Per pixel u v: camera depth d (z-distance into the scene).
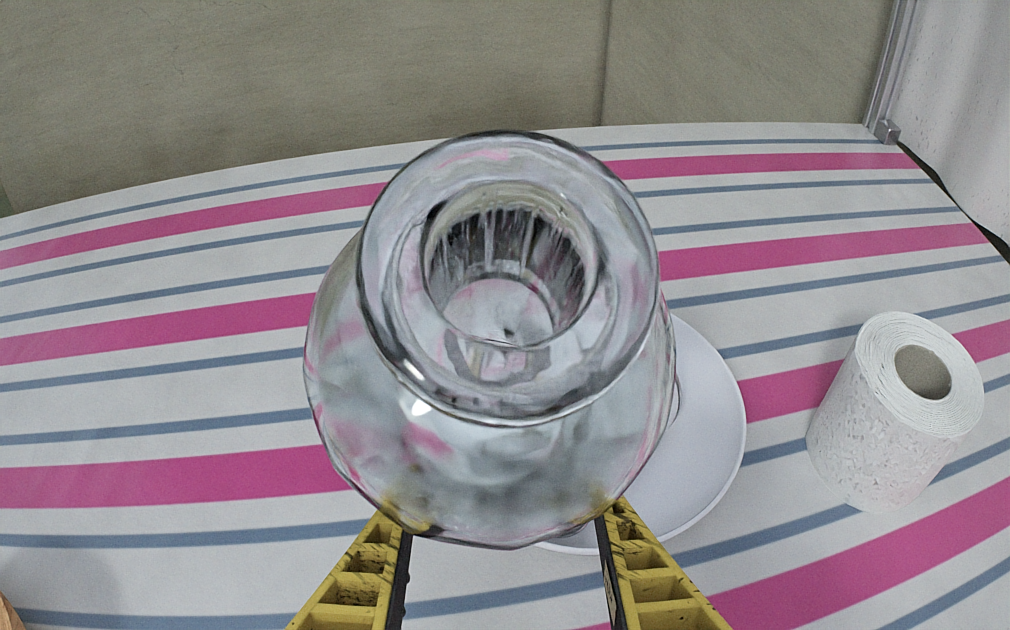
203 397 0.468
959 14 0.612
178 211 0.646
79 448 0.425
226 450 0.434
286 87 2.022
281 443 0.441
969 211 0.666
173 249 0.598
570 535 0.342
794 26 1.060
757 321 0.532
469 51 2.069
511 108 2.253
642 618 0.132
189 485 0.411
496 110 2.248
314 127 2.151
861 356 0.377
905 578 0.355
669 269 0.578
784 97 1.153
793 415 0.460
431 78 2.114
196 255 0.591
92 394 0.464
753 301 0.550
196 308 0.538
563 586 0.370
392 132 2.231
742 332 0.523
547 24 2.046
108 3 1.633
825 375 0.488
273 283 0.562
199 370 0.487
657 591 0.144
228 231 0.618
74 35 1.664
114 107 1.893
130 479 0.410
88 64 1.753
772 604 0.354
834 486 0.406
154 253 0.595
